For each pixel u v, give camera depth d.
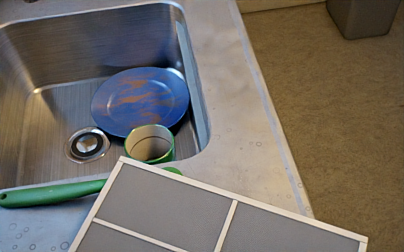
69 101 0.928
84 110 0.909
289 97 1.926
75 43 0.899
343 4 2.087
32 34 0.869
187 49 0.822
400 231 1.497
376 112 1.845
